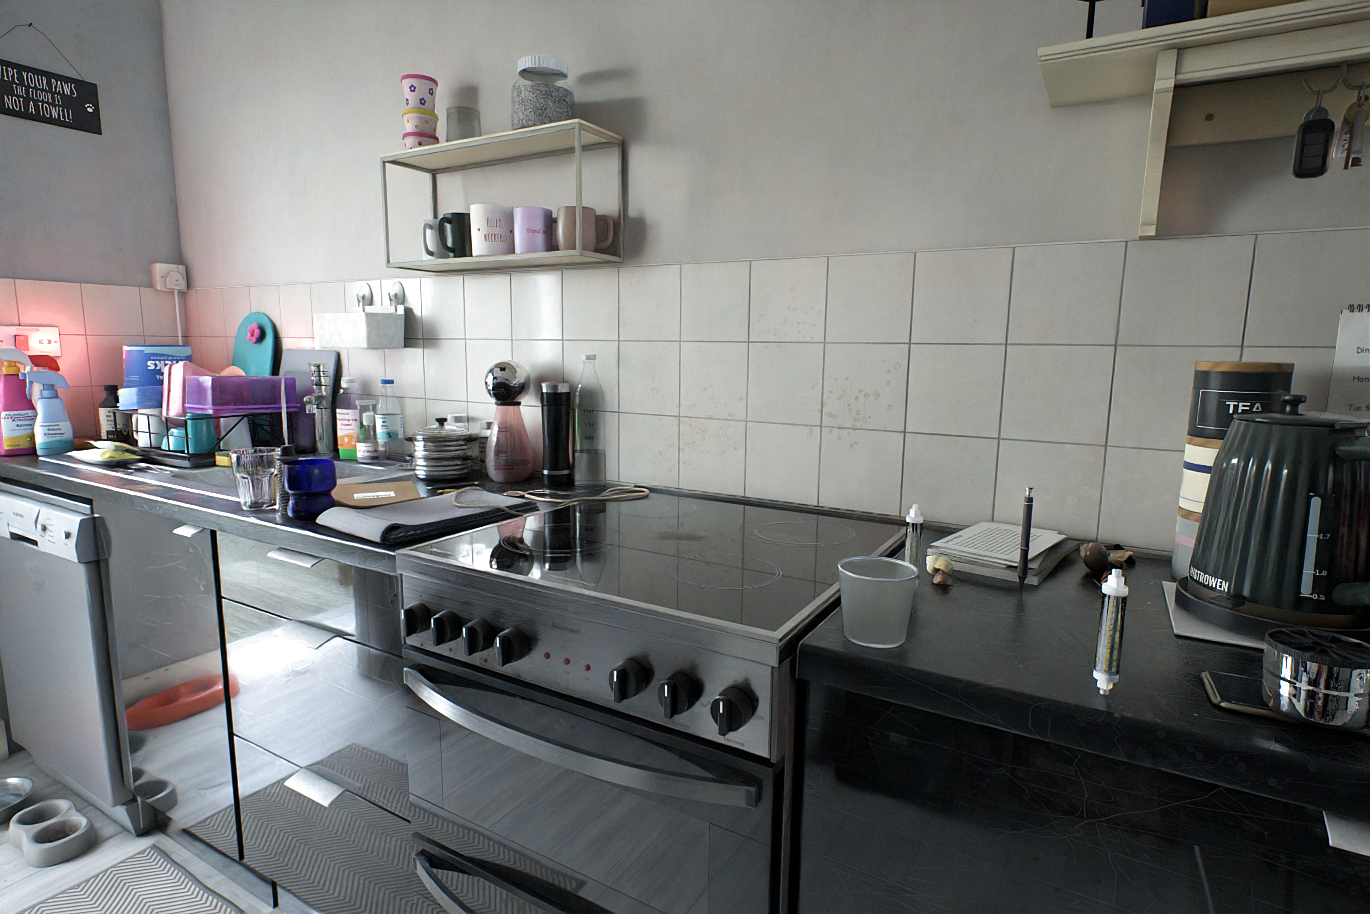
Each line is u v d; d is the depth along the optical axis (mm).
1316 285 991
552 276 1651
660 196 1494
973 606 900
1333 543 763
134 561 1588
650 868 994
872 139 1268
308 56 1993
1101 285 1117
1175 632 813
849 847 800
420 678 1027
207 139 2284
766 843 795
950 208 1218
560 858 971
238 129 2195
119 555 1622
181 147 2363
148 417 1885
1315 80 959
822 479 1384
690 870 929
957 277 1219
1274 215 1010
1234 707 640
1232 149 1024
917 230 1249
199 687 1509
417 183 1842
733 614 821
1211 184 1040
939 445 1267
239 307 2295
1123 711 642
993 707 684
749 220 1402
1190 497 987
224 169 2257
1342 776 559
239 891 1642
